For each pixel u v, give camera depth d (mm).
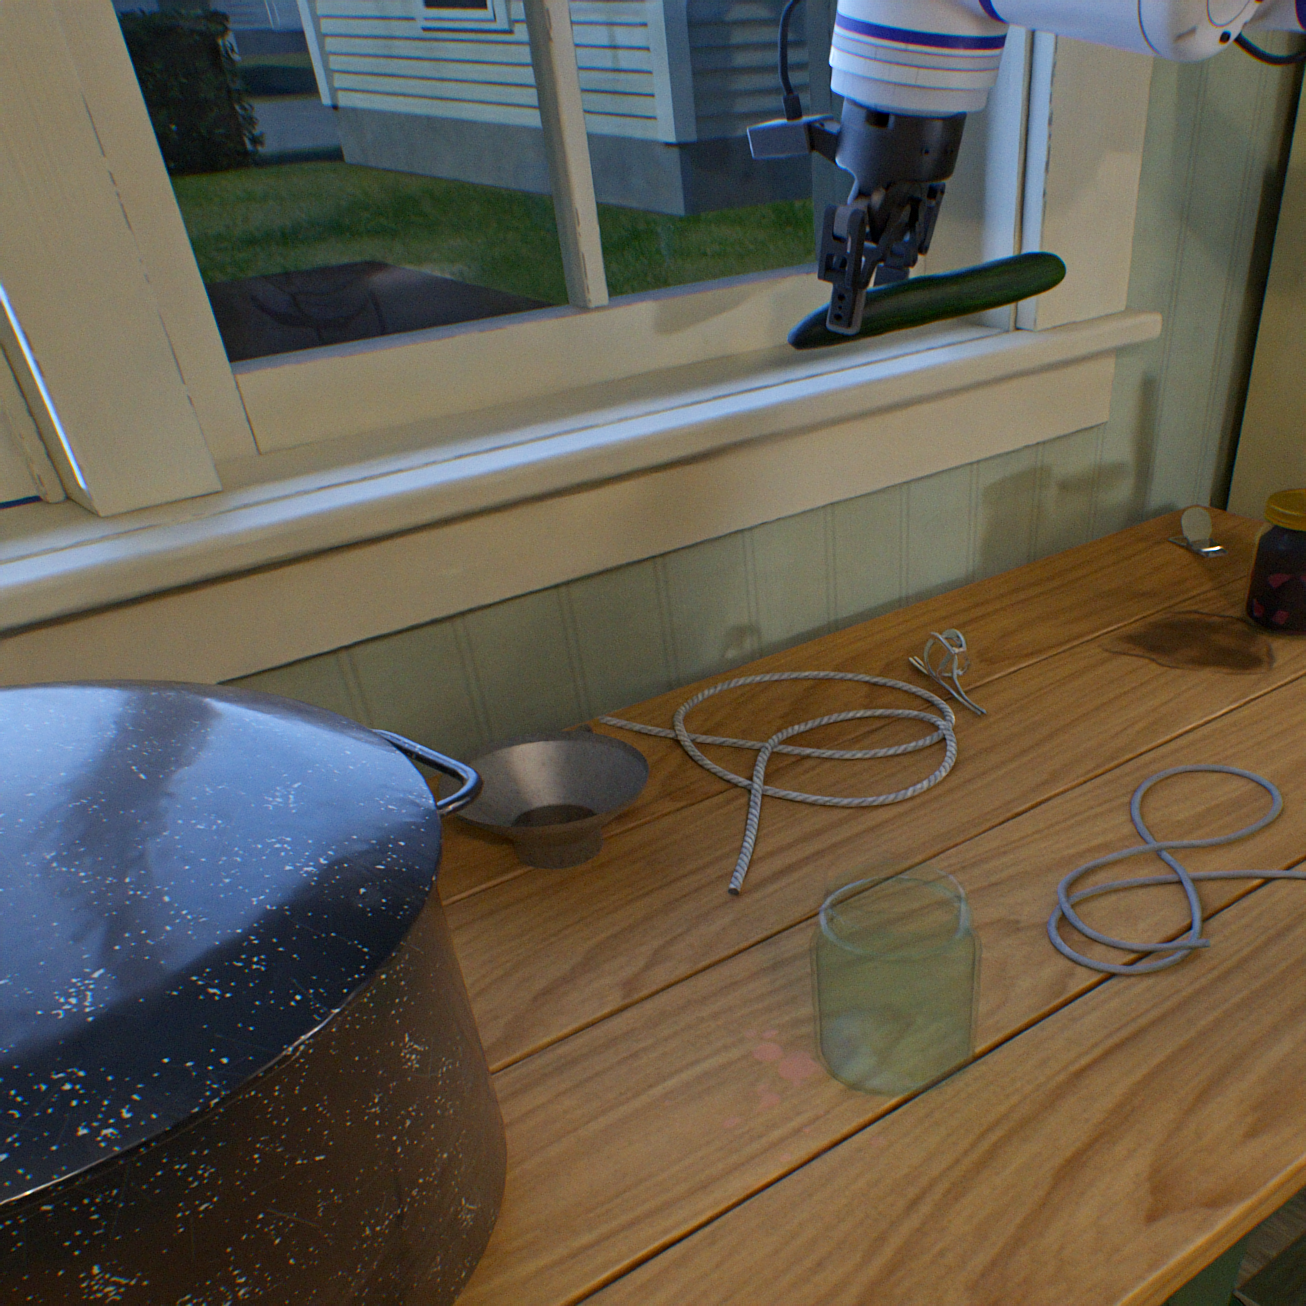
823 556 1140
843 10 833
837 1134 664
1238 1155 647
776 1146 658
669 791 939
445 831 902
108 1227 403
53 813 483
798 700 1050
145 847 472
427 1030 512
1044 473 1269
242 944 438
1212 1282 800
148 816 488
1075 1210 621
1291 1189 655
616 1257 603
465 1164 561
